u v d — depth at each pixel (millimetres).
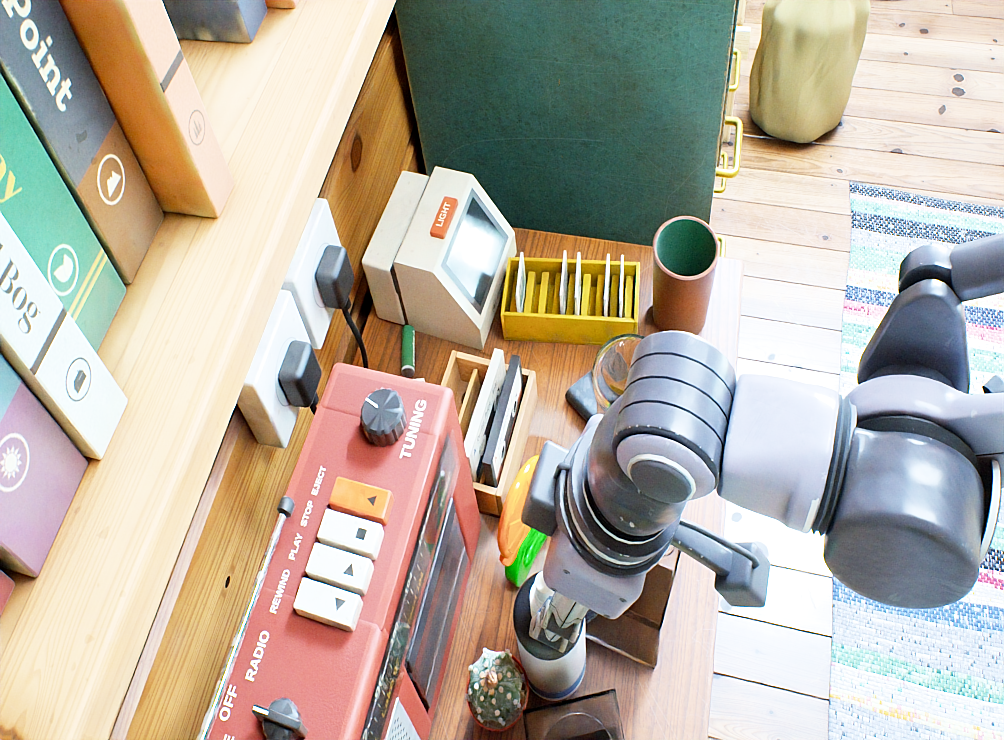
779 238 1853
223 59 393
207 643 694
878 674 1372
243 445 720
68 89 283
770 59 1855
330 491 594
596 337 855
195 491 293
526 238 949
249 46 395
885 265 1772
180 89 304
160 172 328
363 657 531
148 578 271
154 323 317
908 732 1322
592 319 836
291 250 345
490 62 915
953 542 288
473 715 658
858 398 329
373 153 933
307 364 704
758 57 1923
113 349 313
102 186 305
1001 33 2080
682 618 715
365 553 559
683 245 841
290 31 396
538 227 1078
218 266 327
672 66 854
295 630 546
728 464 331
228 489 702
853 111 2012
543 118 950
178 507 284
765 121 1961
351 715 514
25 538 262
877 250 1794
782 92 1871
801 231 1854
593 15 838
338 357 910
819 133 1954
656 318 857
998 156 1884
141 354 310
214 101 378
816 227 1854
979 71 2024
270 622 551
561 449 454
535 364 863
